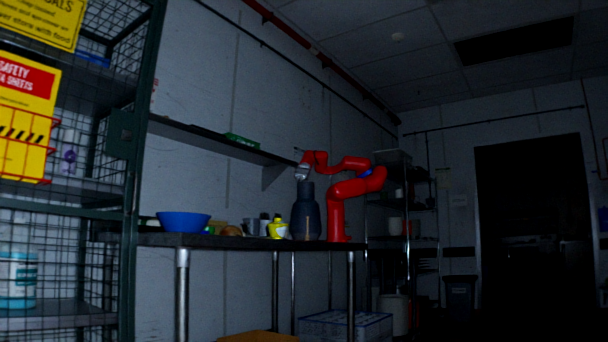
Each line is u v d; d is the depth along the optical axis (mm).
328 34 3070
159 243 1052
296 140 2782
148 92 1181
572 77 3481
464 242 4075
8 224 1125
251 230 2117
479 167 7921
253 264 2242
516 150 6466
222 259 2033
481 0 2461
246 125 2326
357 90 3850
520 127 3871
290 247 1407
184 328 1016
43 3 866
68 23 936
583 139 3418
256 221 2043
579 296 4647
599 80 3361
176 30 1898
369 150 3928
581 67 3245
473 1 2485
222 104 2162
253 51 2455
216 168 2074
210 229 1466
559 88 3638
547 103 3708
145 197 1663
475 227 4026
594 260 3174
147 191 1676
